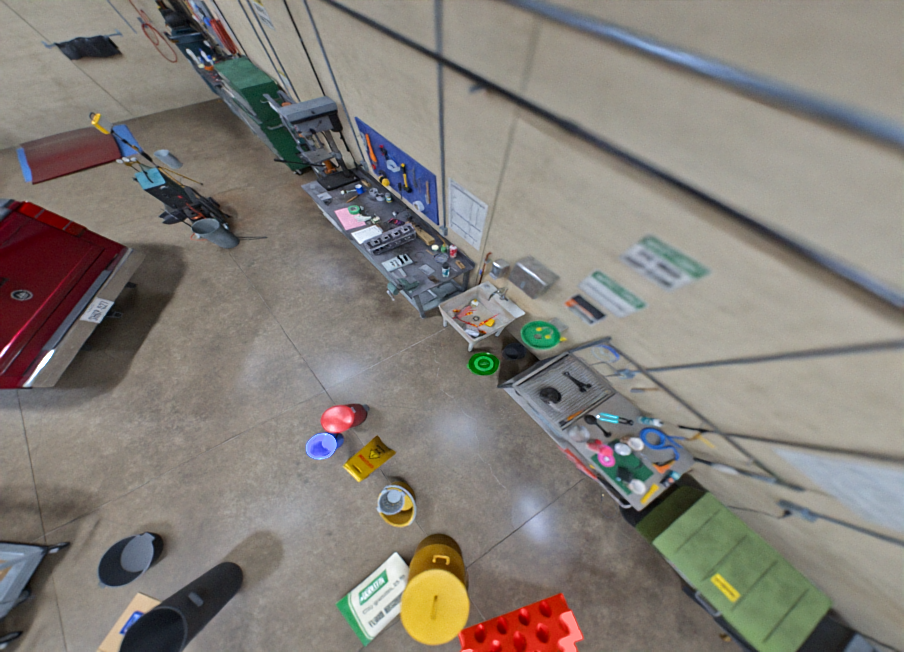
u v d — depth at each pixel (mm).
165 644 1826
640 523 1867
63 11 4008
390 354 3126
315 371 3029
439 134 1664
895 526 1126
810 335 891
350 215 2949
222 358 3090
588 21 759
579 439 1957
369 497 2495
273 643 2066
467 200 1934
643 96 799
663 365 1547
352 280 3591
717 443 1660
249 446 2681
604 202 1130
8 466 2588
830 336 852
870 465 1032
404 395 2916
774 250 812
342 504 2469
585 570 2272
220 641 2069
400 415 2823
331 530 2382
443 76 1326
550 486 2544
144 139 4984
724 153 750
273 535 2364
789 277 829
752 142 696
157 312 3354
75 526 2383
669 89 746
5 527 2376
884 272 676
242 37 3328
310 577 2240
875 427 931
